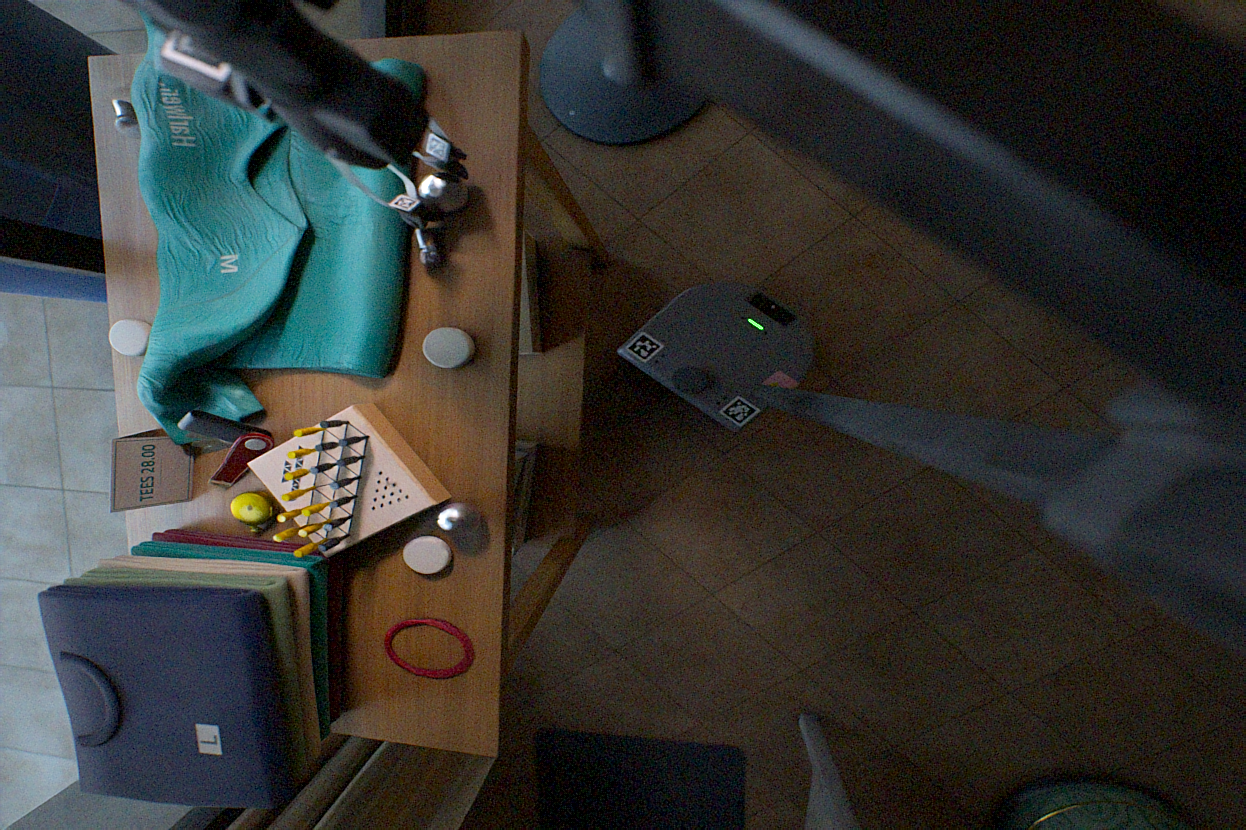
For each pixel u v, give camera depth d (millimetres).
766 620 1285
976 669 1224
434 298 509
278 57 211
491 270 496
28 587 1633
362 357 499
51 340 1487
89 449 1521
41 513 1583
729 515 1261
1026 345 1111
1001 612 1197
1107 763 1209
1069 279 121
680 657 1333
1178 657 1153
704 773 1363
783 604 1272
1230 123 95
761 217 1154
